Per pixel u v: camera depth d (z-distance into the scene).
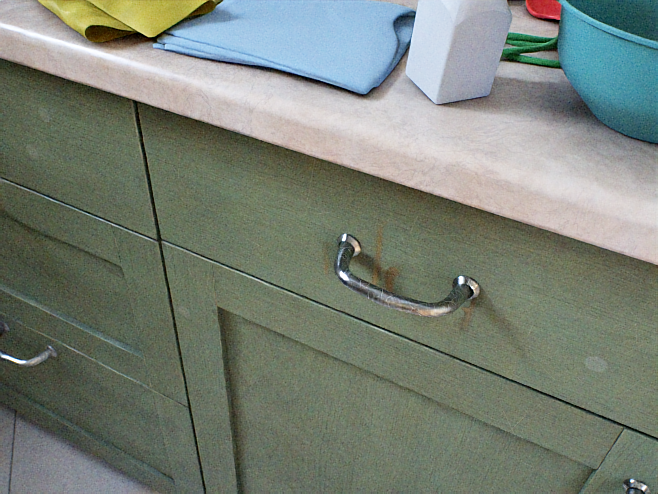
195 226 0.547
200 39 0.445
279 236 0.502
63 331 0.815
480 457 0.560
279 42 0.447
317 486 0.746
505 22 0.378
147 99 0.450
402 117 0.389
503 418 0.503
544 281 0.405
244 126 0.421
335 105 0.397
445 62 0.382
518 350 0.451
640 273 0.369
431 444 0.584
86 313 0.769
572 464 0.507
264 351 0.627
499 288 0.426
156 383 0.772
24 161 0.618
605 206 0.333
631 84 0.332
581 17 0.337
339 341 0.546
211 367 0.682
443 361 0.497
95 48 0.453
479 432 0.540
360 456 0.658
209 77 0.422
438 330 0.478
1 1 0.516
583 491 0.509
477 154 0.359
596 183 0.339
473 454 0.562
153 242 0.593
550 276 0.400
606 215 0.334
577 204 0.338
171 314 0.658
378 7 0.505
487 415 0.510
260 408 0.700
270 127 0.410
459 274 0.436
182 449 0.856
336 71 0.412
